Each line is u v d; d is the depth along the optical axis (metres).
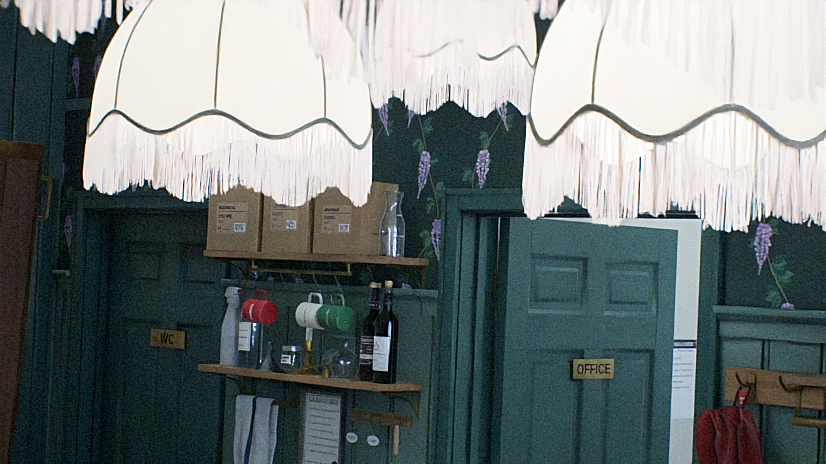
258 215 5.547
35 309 6.652
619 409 5.626
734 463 4.270
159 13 3.035
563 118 2.054
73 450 6.558
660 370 5.777
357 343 5.447
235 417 5.873
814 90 0.721
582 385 5.477
